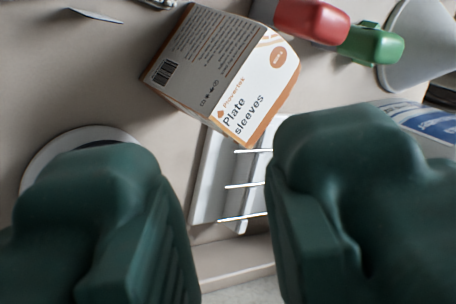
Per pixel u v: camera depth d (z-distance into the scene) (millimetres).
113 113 313
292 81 287
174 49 302
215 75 266
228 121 266
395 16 459
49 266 73
